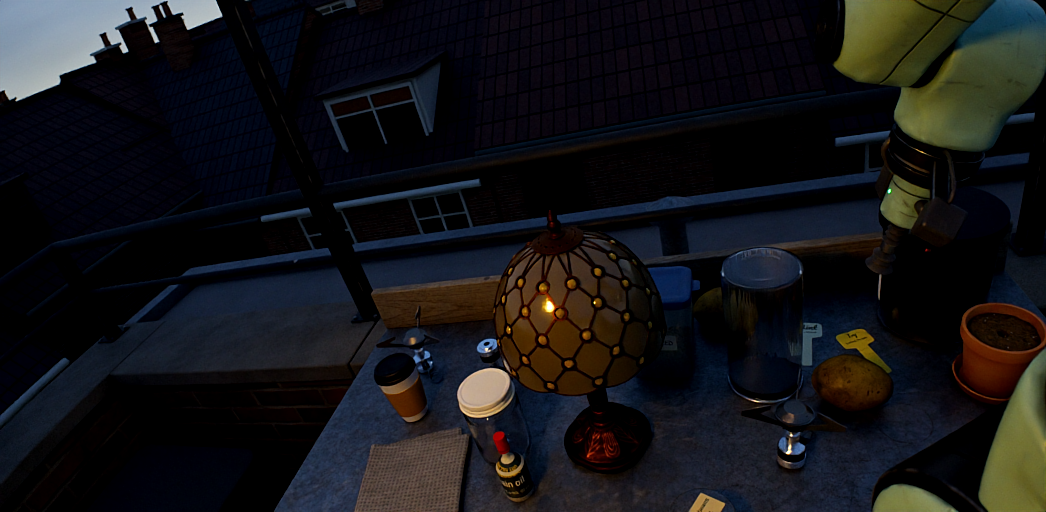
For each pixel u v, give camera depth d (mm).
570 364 552
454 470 748
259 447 1543
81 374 1519
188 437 1605
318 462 840
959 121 346
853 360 657
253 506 1238
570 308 546
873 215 2591
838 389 650
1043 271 911
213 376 1364
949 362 694
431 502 711
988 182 2557
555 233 583
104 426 1466
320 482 802
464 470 757
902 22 290
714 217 2961
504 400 688
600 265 561
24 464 1205
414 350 954
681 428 728
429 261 3365
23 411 1411
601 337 547
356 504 737
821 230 2597
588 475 701
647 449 713
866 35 317
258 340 1430
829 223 2631
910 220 412
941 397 652
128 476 1294
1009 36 301
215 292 3798
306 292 3422
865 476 595
